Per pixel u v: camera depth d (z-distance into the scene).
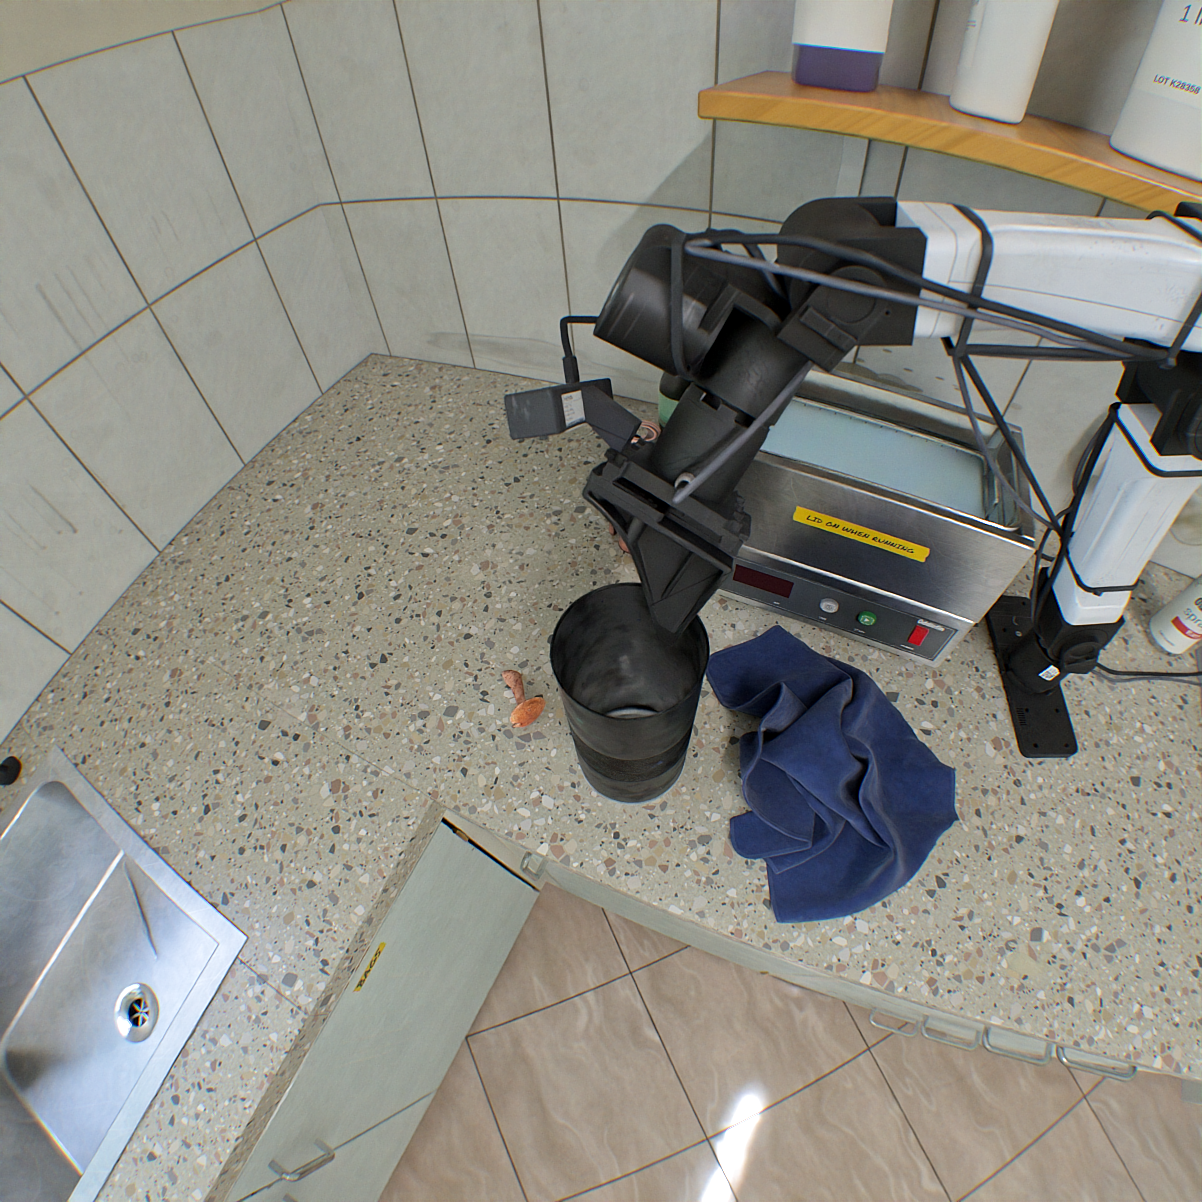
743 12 0.382
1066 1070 0.866
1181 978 0.331
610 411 0.331
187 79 0.483
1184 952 0.343
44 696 0.585
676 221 0.588
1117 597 0.369
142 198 0.510
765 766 0.498
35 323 0.459
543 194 0.622
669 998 1.086
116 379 0.577
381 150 0.640
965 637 0.562
